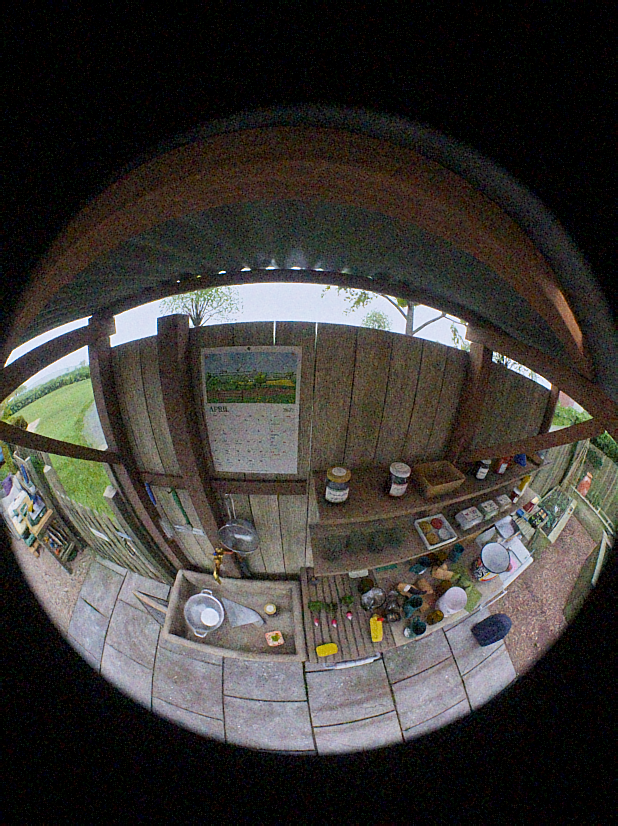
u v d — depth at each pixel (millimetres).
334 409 623
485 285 199
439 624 558
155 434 590
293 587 886
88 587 657
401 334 541
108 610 610
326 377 580
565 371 192
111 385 466
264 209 114
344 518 510
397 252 231
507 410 714
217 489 685
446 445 742
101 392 421
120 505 791
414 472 630
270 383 569
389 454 719
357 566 636
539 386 681
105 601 676
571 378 174
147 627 721
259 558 934
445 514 846
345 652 519
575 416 1856
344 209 113
